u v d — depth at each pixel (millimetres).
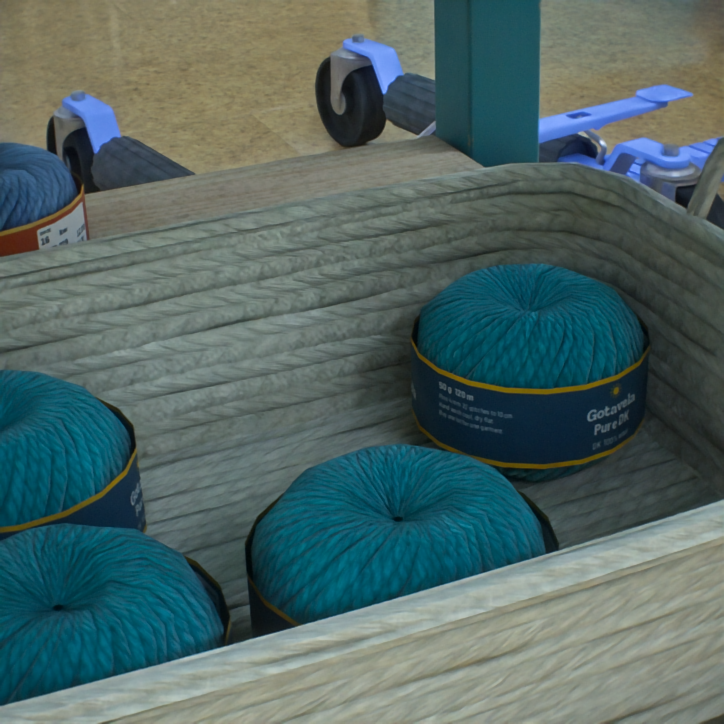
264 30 2435
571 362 507
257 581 408
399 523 407
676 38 2312
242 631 463
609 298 533
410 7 2558
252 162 1794
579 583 341
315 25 2454
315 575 388
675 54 2219
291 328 577
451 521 397
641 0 2575
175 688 306
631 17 2452
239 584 486
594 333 511
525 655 353
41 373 495
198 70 2211
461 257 598
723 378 524
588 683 378
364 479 421
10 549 390
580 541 502
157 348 555
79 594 381
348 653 320
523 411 506
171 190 874
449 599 329
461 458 427
